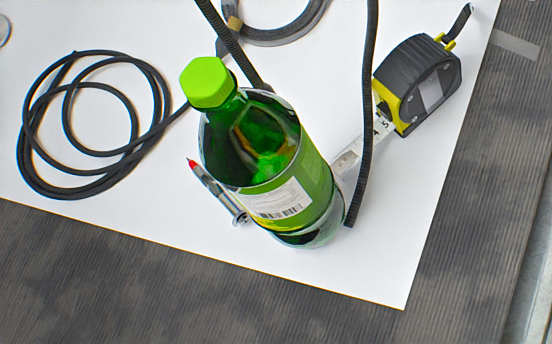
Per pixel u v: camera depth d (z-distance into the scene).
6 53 0.770
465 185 0.667
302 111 0.710
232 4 0.752
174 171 0.699
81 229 0.686
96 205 0.693
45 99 0.734
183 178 0.695
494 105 0.694
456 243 0.647
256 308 0.642
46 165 0.715
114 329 0.647
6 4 0.795
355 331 0.627
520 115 0.687
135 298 0.656
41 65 0.760
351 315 0.632
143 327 0.645
